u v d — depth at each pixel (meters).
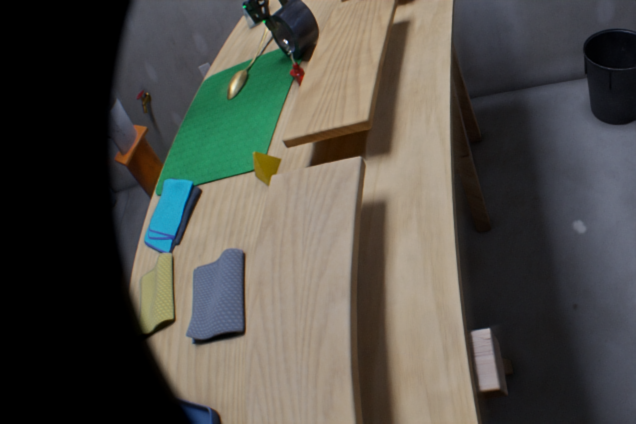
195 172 0.545
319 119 0.522
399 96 0.649
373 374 0.370
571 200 1.417
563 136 1.600
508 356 1.079
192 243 0.453
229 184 0.533
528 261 1.274
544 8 1.531
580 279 1.234
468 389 0.369
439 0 0.846
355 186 0.447
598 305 1.179
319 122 0.518
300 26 0.688
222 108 0.658
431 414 0.348
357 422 0.281
